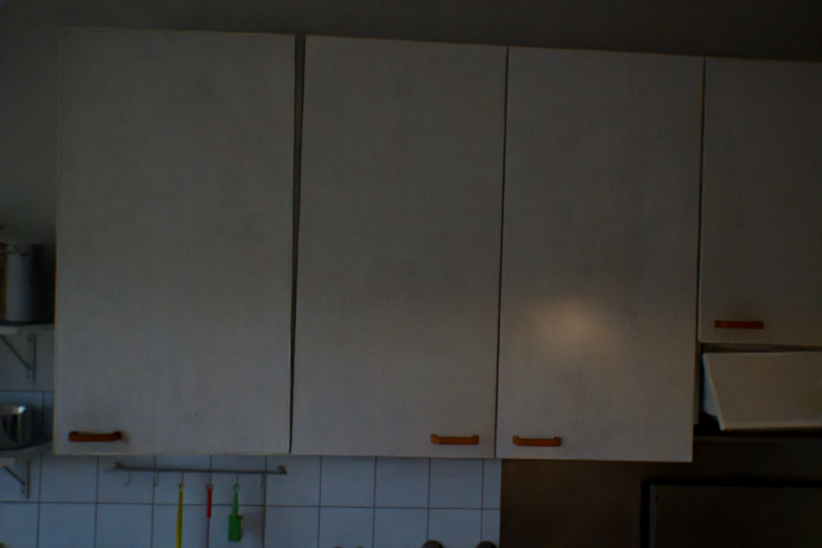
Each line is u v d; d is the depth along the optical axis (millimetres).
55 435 1712
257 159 1745
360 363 1756
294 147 1766
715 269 1811
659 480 2125
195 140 1736
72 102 1720
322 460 2070
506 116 1783
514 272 1780
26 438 1882
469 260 1774
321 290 1752
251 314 1741
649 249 1801
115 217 1724
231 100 1742
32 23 2037
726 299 1812
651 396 1798
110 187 1724
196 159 1736
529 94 1786
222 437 1735
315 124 1754
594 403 1790
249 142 1744
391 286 1762
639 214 1800
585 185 1792
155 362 1727
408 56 1768
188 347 1732
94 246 1720
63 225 1717
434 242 1769
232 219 1740
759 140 1820
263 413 1741
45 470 2023
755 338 1815
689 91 1810
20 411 1976
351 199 1758
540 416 1781
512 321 1779
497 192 1779
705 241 1809
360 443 1755
